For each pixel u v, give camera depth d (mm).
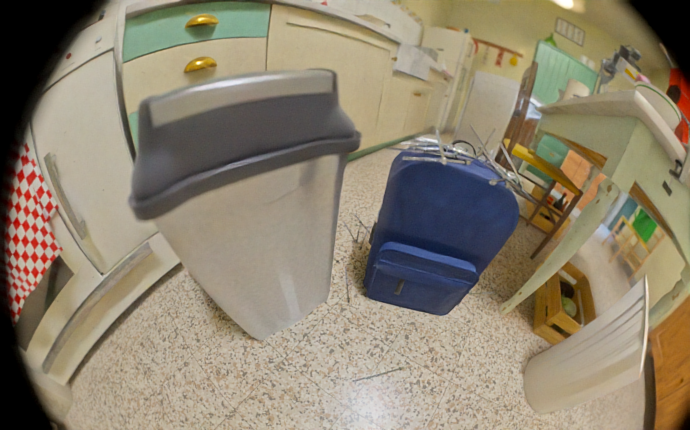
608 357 200
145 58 131
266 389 392
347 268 694
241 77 130
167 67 205
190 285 532
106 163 186
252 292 332
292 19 371
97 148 142
